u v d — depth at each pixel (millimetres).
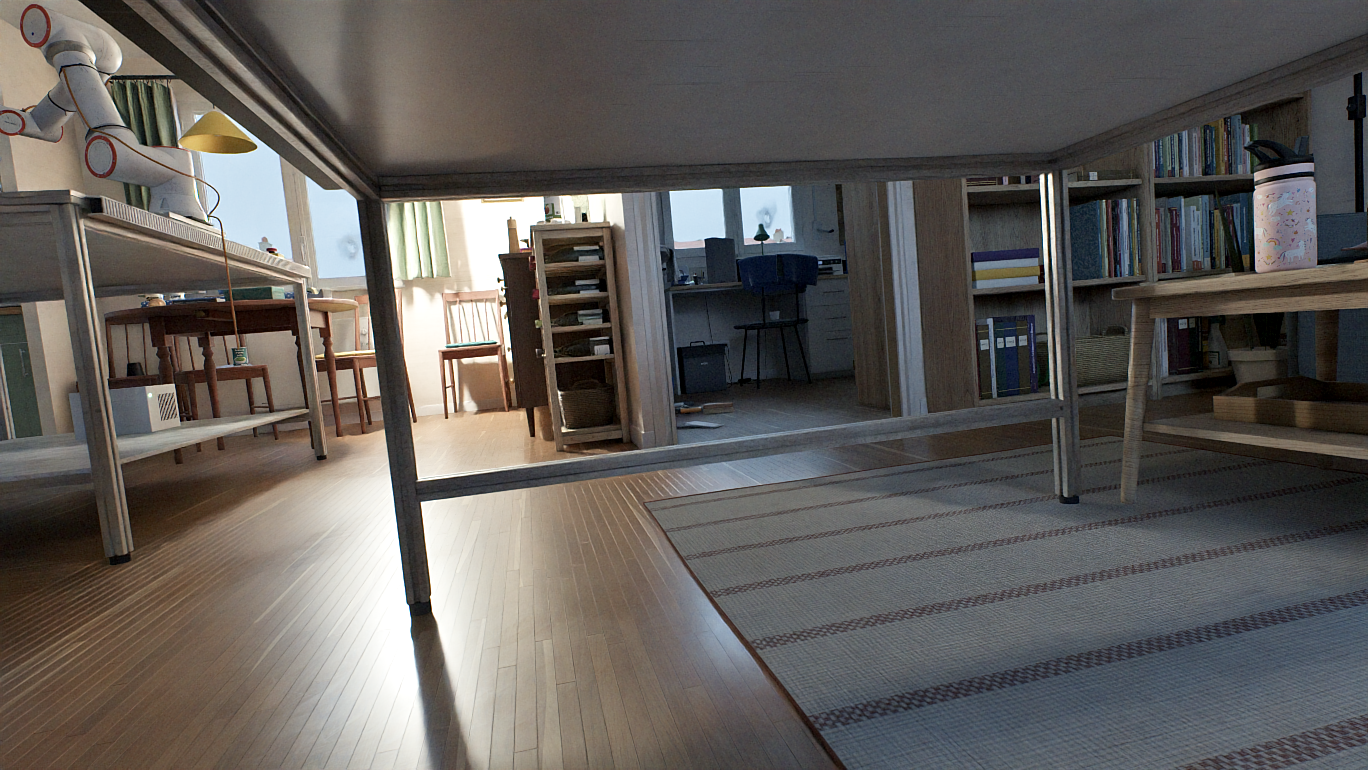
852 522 1376
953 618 906
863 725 687
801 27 658
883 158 1234
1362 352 1906
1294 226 1031
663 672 840
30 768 753
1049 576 1016
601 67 711
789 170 1202
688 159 1117
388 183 1053
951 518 1343
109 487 1567
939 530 1275
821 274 5090
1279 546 1051
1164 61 849
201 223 2129
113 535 1582
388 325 1065
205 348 3778
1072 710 679
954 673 769
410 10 560
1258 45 822
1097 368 2594
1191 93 999
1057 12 677
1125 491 1331
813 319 4881
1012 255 2455
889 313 2729
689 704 762
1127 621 854
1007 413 1326
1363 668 706
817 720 704
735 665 842
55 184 4105
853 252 3186
